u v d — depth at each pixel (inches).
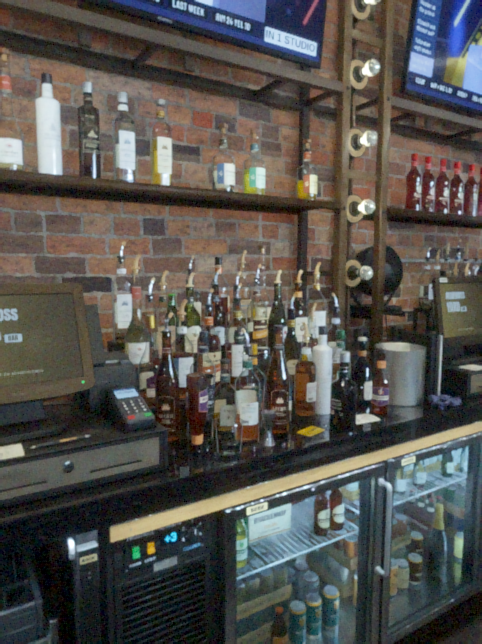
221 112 80.63
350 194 82.81
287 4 70.11
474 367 79.17
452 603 80.76
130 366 55.58
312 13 72.60
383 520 69.86
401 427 64.53
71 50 65.01
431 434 68.15
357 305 96.47
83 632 44.81
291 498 59.44
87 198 67.40
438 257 108.07
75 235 70.07
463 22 89.80
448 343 79.57
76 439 45.18
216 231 82.28
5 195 64.78
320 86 75.21
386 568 67.77
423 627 83.81
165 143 65.36
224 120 81.07
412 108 86.51
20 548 39.96
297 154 89.76
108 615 50.14
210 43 78.39
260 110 84.61
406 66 85.06
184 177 78.22
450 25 88.21
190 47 63.19
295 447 55.35
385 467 68.97
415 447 70.97
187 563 54.43
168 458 52.08
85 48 68.35
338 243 80.48
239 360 65.66
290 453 54.60
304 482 59.91
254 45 68.71
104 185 58.56
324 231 95.02
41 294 48.81
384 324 106.79
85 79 68.75
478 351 91.51
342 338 69.07
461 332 81.78
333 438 58.30
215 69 79.30
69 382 47.21
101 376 53.42
